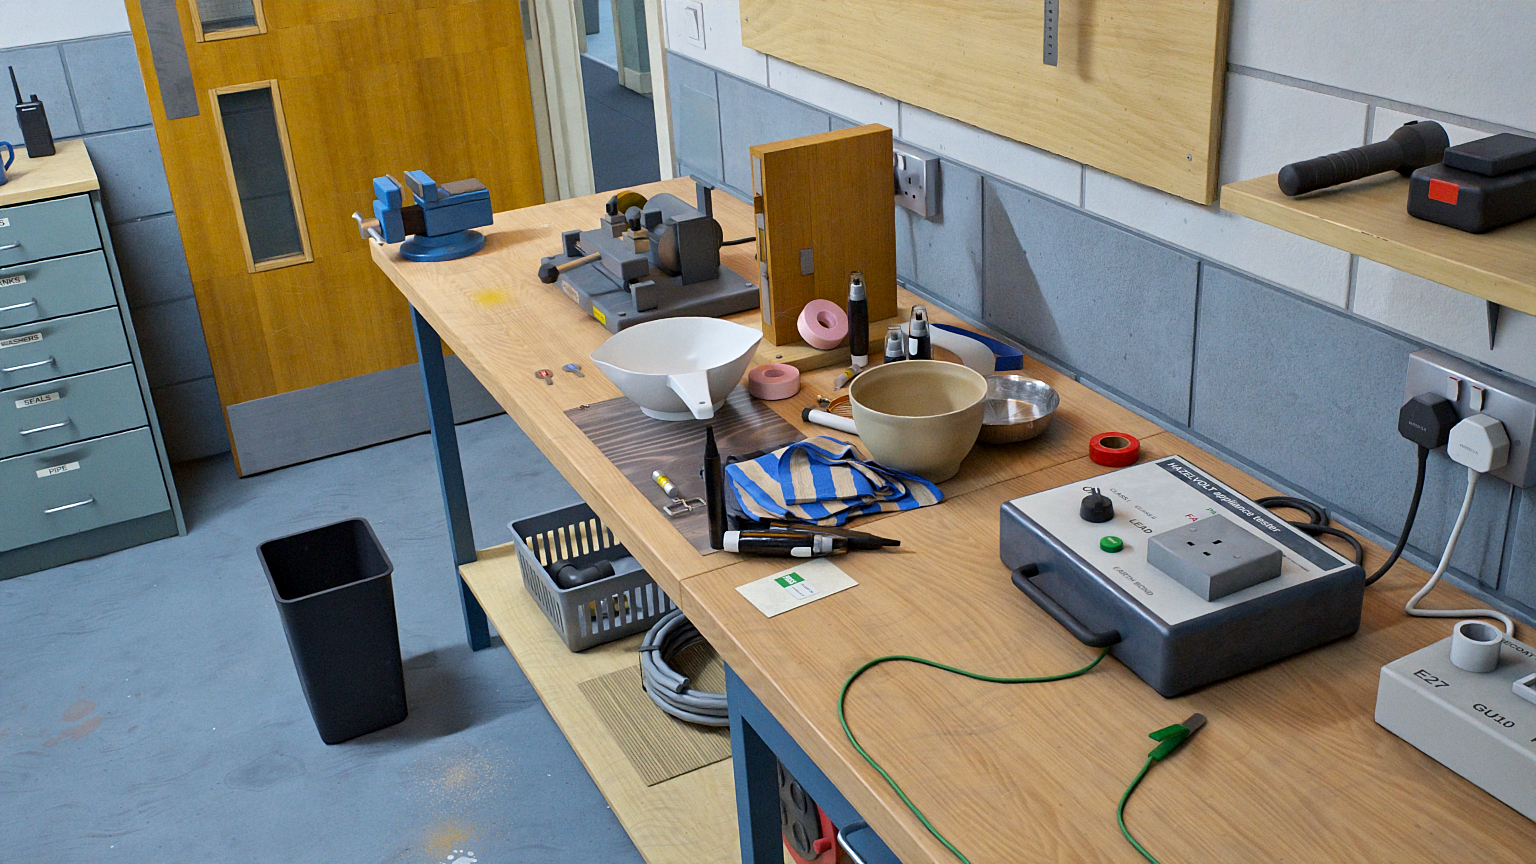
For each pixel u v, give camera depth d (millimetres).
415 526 3678
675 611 2705
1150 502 1552
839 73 2381
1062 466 1800
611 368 1946
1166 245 1817
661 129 3159
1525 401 1377
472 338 2299
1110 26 1766
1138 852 1196
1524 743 1193
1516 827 1195
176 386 4005
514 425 4175
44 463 3481
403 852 2606
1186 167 1707
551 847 2594
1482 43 1353
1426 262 1172
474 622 3135
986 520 1693
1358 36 1476
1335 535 1603
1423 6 1400
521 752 2840
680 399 1933
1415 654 1310
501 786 2752
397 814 2699
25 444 3447
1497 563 1482
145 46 3493
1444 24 1384
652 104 7555
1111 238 1904
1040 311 2086
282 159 3743
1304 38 1539
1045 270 2051
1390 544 1604
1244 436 1770
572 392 2089
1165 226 1805
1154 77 1719
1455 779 1251
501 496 3793
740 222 2740
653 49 3090
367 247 3896
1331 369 1618
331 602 2768
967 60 2050
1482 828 1196
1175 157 1720
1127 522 1518
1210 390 1804
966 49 2045
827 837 2030
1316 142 1559
